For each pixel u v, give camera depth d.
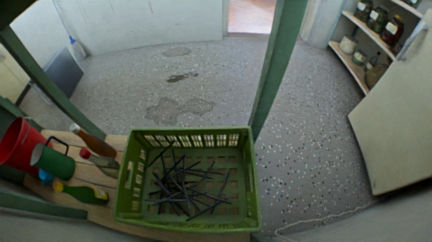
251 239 0.396
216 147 0.589
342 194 0.592
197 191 0.477
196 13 1.139
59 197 0.440
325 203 0.581
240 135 0.505
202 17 1.171
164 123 0.861
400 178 0.367
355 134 0.733
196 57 1.210
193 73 1.096
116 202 0.334
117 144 0.615
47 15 0.812
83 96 1.017
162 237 0.414
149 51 1.307
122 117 0.889
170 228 0.308
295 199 0.611
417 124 0.312
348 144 0.748
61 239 0.174
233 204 0.475
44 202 0.248
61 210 0.304
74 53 1.198
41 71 0.278
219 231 0.306
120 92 1.017
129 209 0.388
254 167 0.396
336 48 1.169
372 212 0.409
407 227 0.135
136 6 1.027
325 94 0.973
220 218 0.449
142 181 0.504
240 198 0.486
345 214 0.529
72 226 0.294
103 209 0.449
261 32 1.470
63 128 0.840
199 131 0.476
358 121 0.709
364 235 0.227
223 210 0.474
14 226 0.103
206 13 1.142
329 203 0.578
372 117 0.597
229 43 1.329
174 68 1.138
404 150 0.372
